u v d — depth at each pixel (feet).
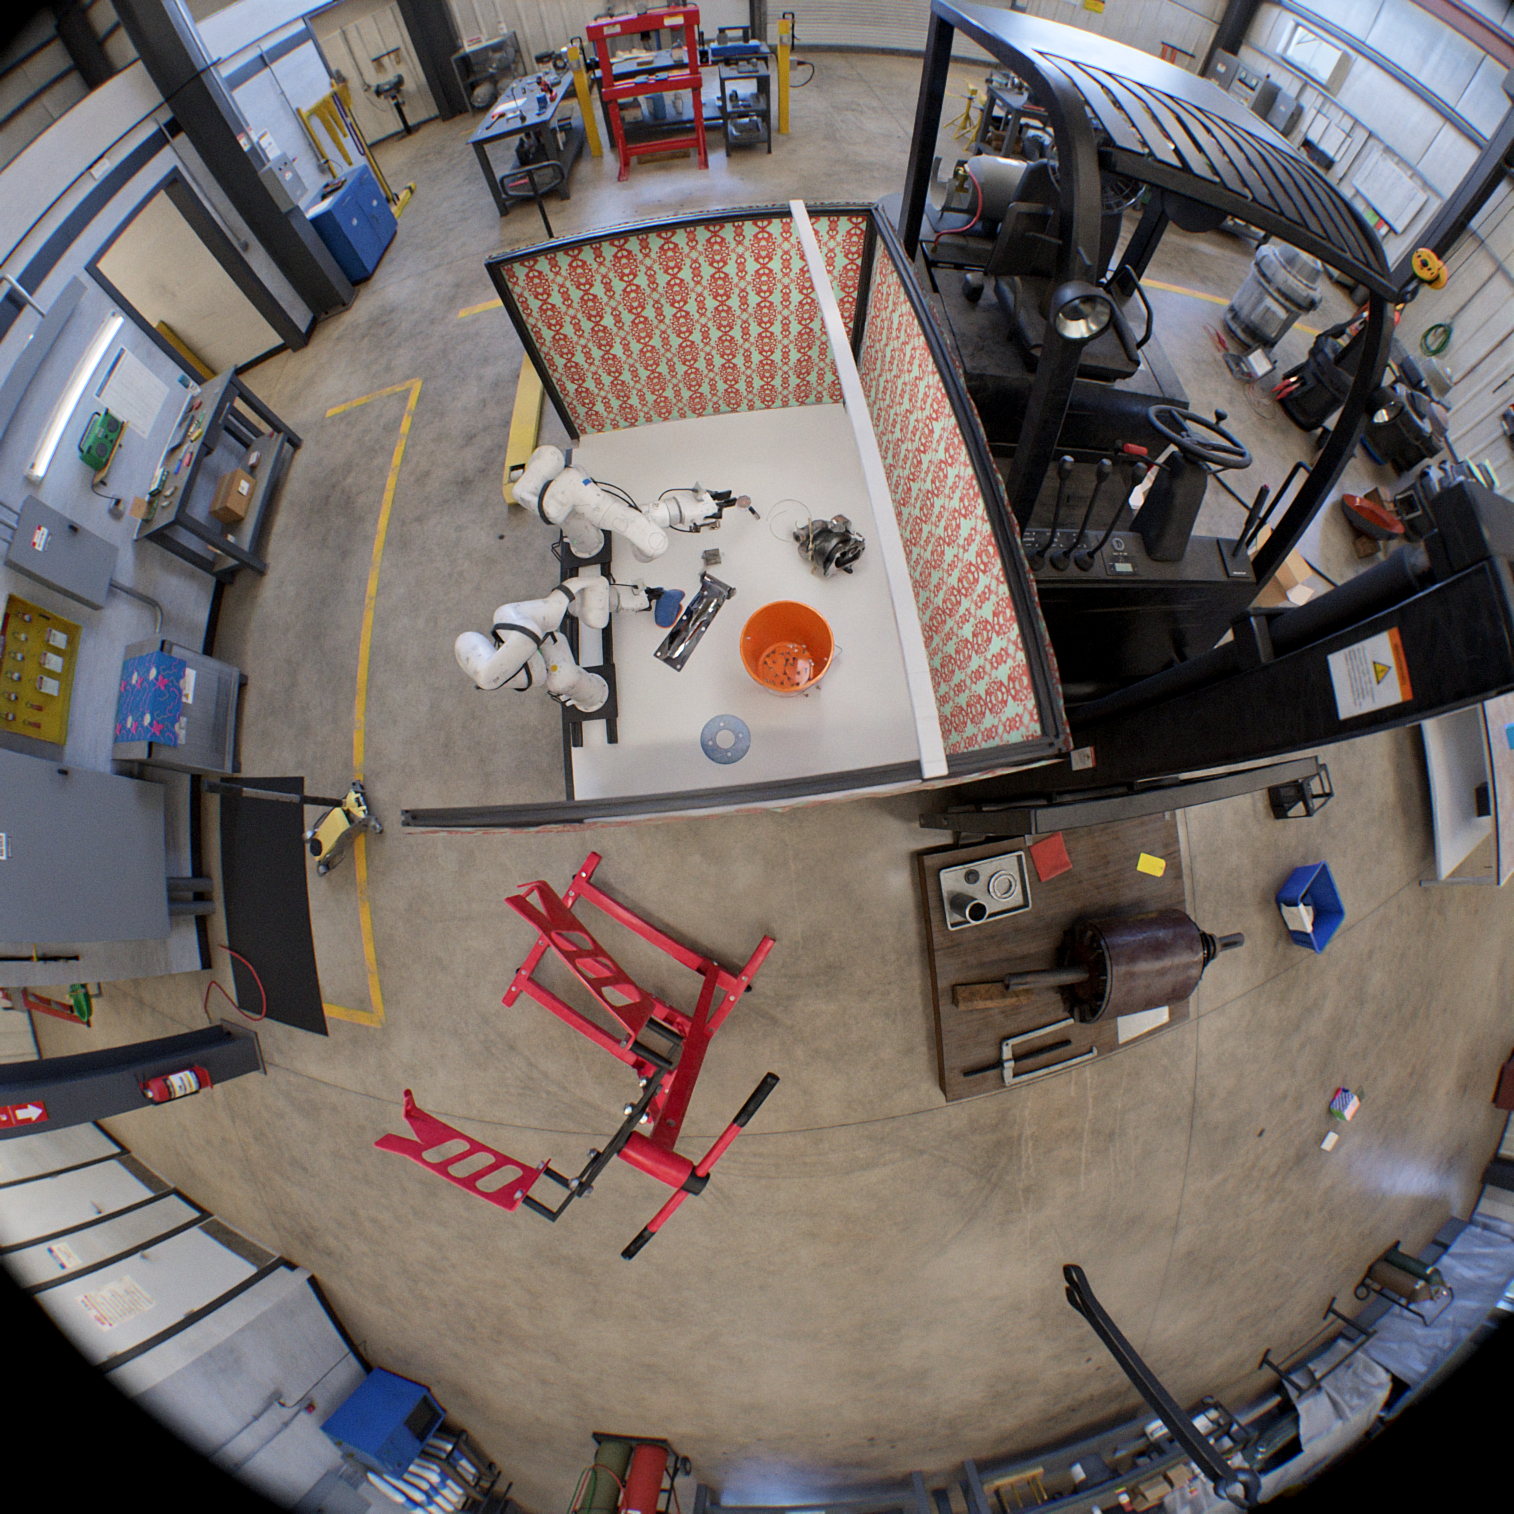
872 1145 6.326
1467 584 0.958
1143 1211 5.448
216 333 9.283
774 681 5.923
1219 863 7.368
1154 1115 6.125
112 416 4.766
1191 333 10.838
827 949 7.255
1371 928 6.653
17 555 3.045
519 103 10.168
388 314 11.158
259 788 7.735
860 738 5.769
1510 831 4.526
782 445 6.767
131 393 5.402
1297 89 9.205
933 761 2.682
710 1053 6.808
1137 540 4.746
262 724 8.104
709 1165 3.440
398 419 9.977
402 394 10.194
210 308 8.423
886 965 7.173
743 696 5.899
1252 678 2.286
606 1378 4.315
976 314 5.866
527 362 9.937
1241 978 6.736
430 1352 3.952
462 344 10.547
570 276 4.466
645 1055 3.515
